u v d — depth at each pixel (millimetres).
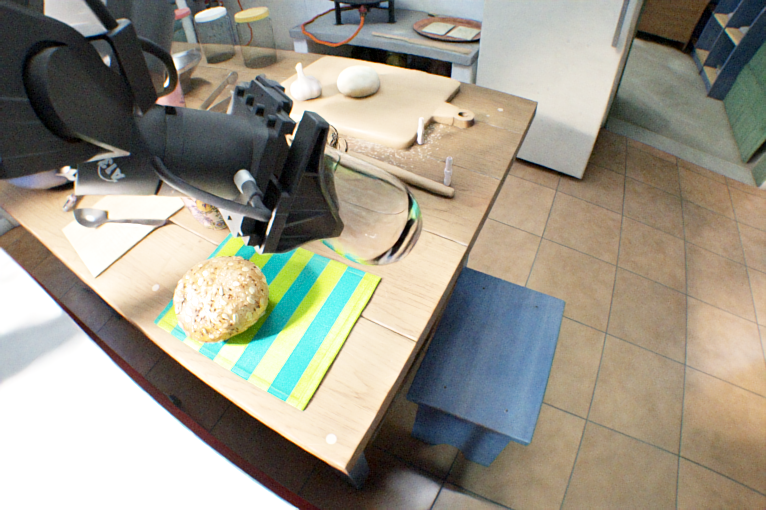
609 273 1398
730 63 2309
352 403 369
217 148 217
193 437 323
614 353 1179
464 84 800
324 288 457
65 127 117
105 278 474
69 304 1344
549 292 1353
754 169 1826
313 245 505
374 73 722
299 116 692
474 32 1834
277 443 1033
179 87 604
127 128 155
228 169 226
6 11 99
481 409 687
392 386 381
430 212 540
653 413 1030
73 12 155
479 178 587
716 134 2138
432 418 852
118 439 315
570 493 907
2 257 478
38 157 110
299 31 1953
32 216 571
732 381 1069
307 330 420
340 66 835
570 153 1644
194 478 298
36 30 108
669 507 852
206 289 387
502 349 767
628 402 1064
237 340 412
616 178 1781
